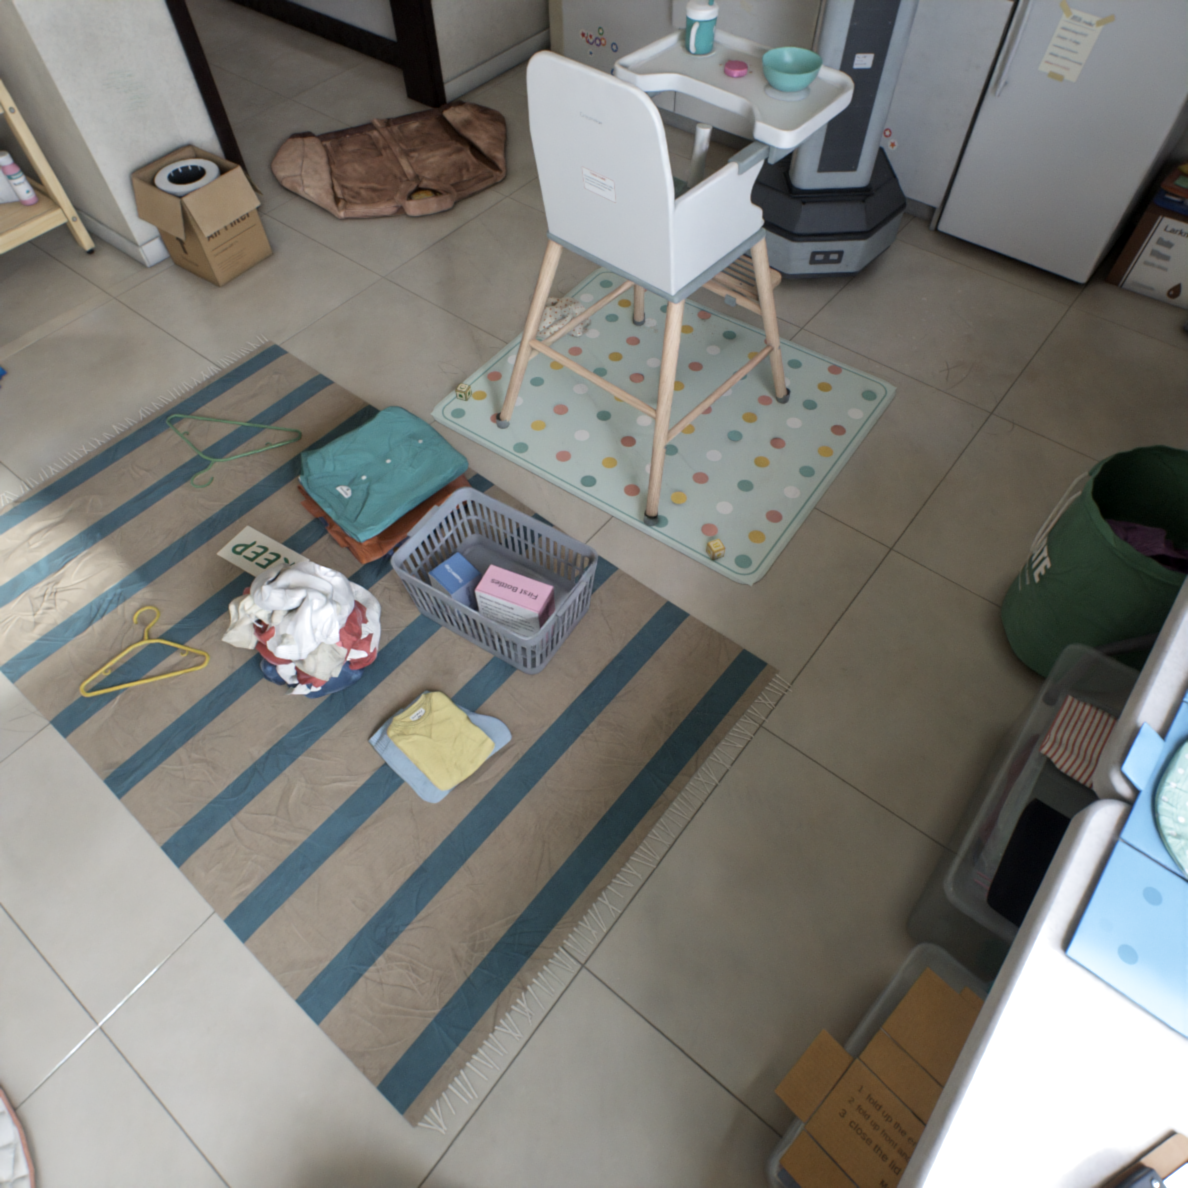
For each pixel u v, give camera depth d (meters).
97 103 2.307
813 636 1.835
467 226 2.770
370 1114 1.329
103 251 2.709
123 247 2.672
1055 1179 0.665
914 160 2.596
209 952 1.471
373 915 1.500
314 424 2.228
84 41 2.207
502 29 3.300
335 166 2.948
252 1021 1.407
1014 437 2.180
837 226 2.391
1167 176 2.469
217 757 1.679
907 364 2.350
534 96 1.516
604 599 1.892
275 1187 1.275
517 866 1.547
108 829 1.601
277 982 1.442
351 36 3.493
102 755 1.684
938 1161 0.672
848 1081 1.130
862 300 2.520
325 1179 1.280
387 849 1.568
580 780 1.643
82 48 2.212
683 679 1.772
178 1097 1.345
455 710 1.682
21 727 1.728
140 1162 1.295
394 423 2.006
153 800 1.628
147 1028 1.403
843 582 1.918
